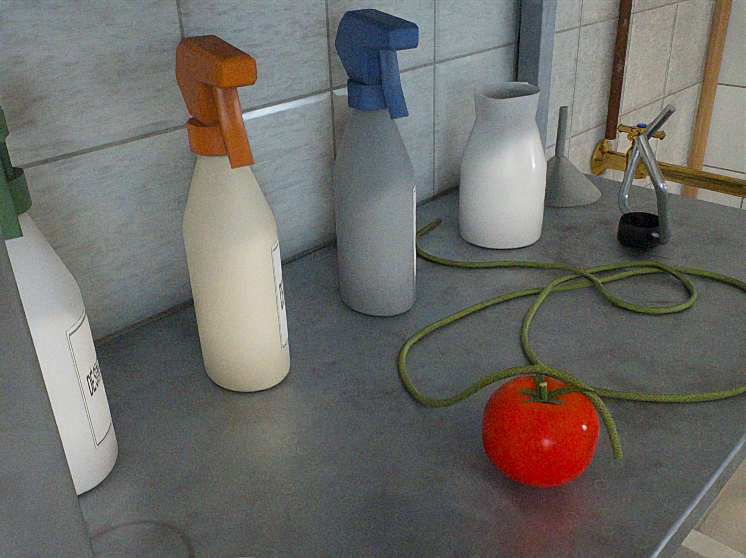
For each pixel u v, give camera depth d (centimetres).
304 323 59.8
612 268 66.3
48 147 51.0
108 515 41.4
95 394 42.1
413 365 53.9
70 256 54.6
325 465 44.5
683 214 77.5
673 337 56.1
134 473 44.5
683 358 53.5
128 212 57.0
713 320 58.1
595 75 103.6
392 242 57.1
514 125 66.8
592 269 65.8
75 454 41.6
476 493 42.0
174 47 55.7
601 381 51.3
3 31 46.8
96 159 53.8
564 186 81.0
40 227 52.3
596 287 62.6
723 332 56.5
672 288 63.1
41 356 38.3
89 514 41.5
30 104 49.3
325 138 69.7
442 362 54.1
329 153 70.7
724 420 47.1
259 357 50.1
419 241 73.6
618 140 114.9
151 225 58.8
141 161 56.5
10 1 46.5
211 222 46.1
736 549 134.2
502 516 40.4
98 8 50.7
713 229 73.8
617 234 71.9
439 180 84.6
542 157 69.0
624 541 38.5
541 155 68.8
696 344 55.1
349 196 56.5
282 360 51.8
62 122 51.2
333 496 42.2
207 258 46.9
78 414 40.9
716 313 59.1
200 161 46.3
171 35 55.2
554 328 57.8
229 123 43.3
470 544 38.7
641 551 37.9
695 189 123.6
